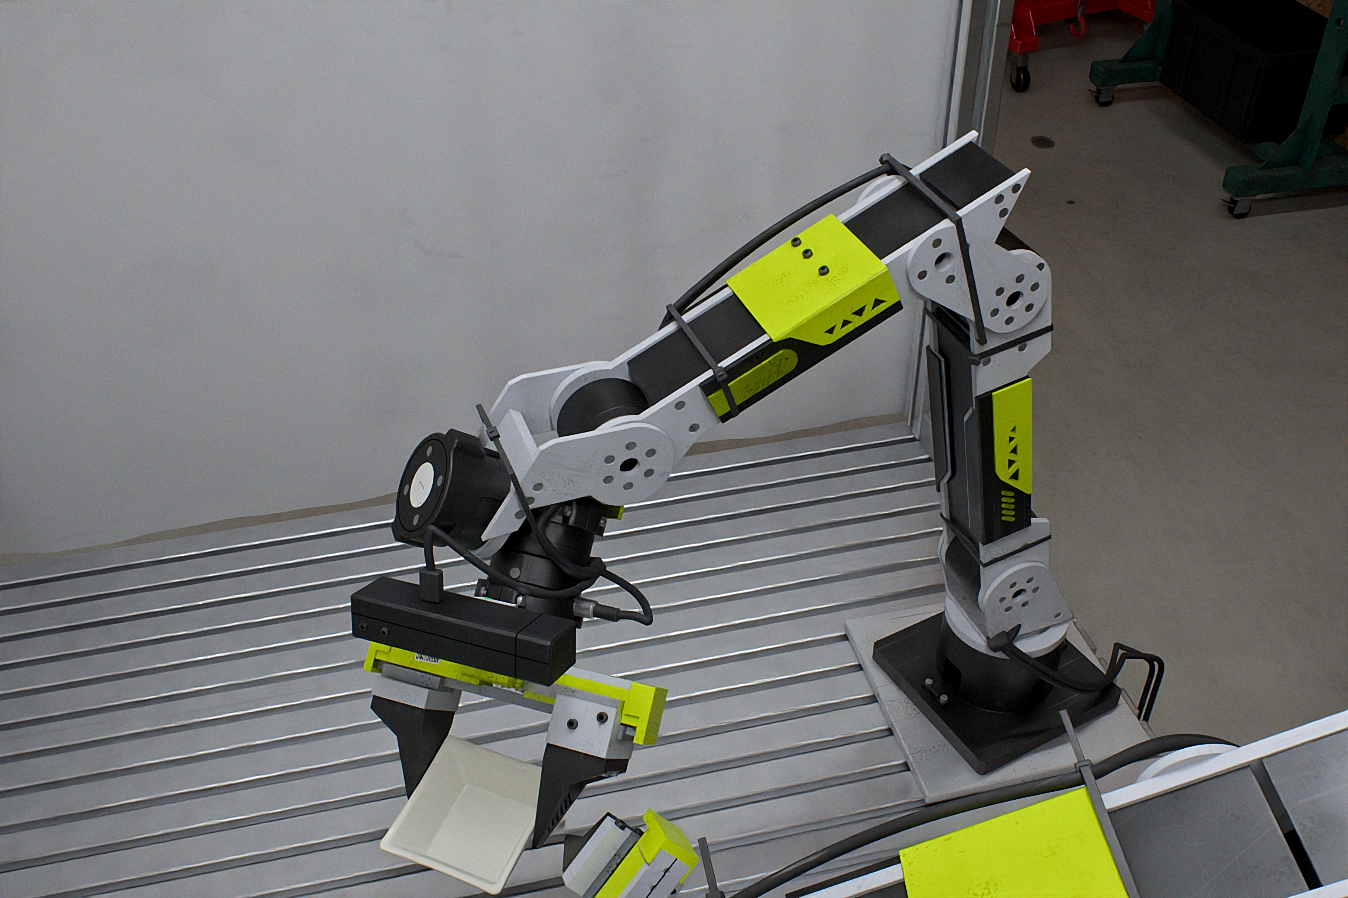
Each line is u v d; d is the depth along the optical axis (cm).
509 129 104.5
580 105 104.1
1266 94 316.8
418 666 74.9
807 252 71.8
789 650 107.5
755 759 98.3
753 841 92.6
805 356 70.3
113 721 101.6
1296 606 210.3
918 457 126.7
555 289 114.5
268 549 117.7
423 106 100.7
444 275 110.1
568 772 69.6
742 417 128.1
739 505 121.4
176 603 112.3
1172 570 217.9
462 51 99.2
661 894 58.7
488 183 106.7
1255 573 216.8
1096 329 279.1
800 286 70.6
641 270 115.4
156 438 113.9
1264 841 39.6
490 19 98.6
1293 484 235.5
